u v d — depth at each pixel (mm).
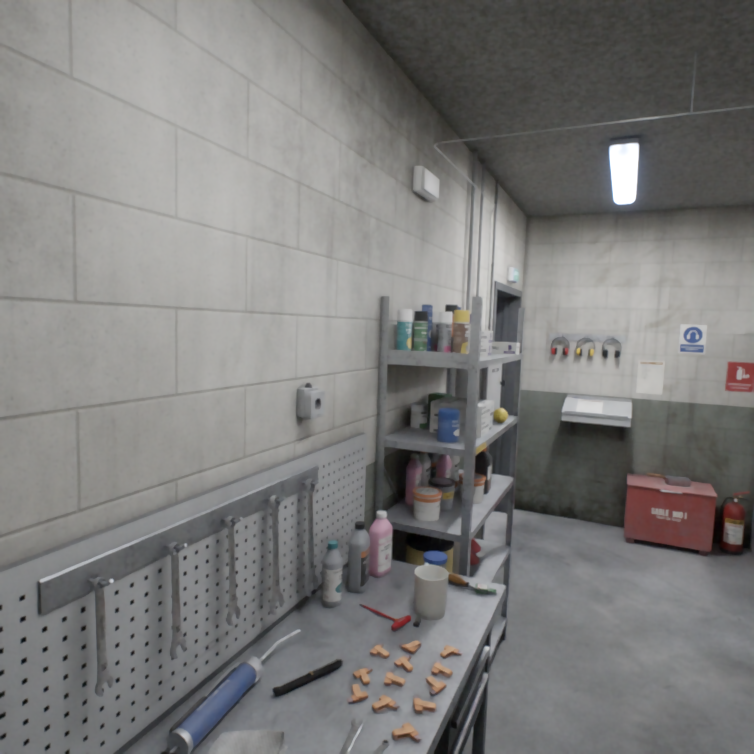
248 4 1386
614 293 4888
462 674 1458
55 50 942
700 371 4649
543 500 5281
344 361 1993
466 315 2181
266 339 1552
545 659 2947
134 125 1100
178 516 1255
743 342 4504
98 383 1065
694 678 2825
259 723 1256
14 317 910
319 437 1865
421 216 2609
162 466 1229
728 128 2800
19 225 907
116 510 1124
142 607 1176
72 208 991
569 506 5182
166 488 1245
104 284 1062
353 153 1947
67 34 960
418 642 1577
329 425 1923
